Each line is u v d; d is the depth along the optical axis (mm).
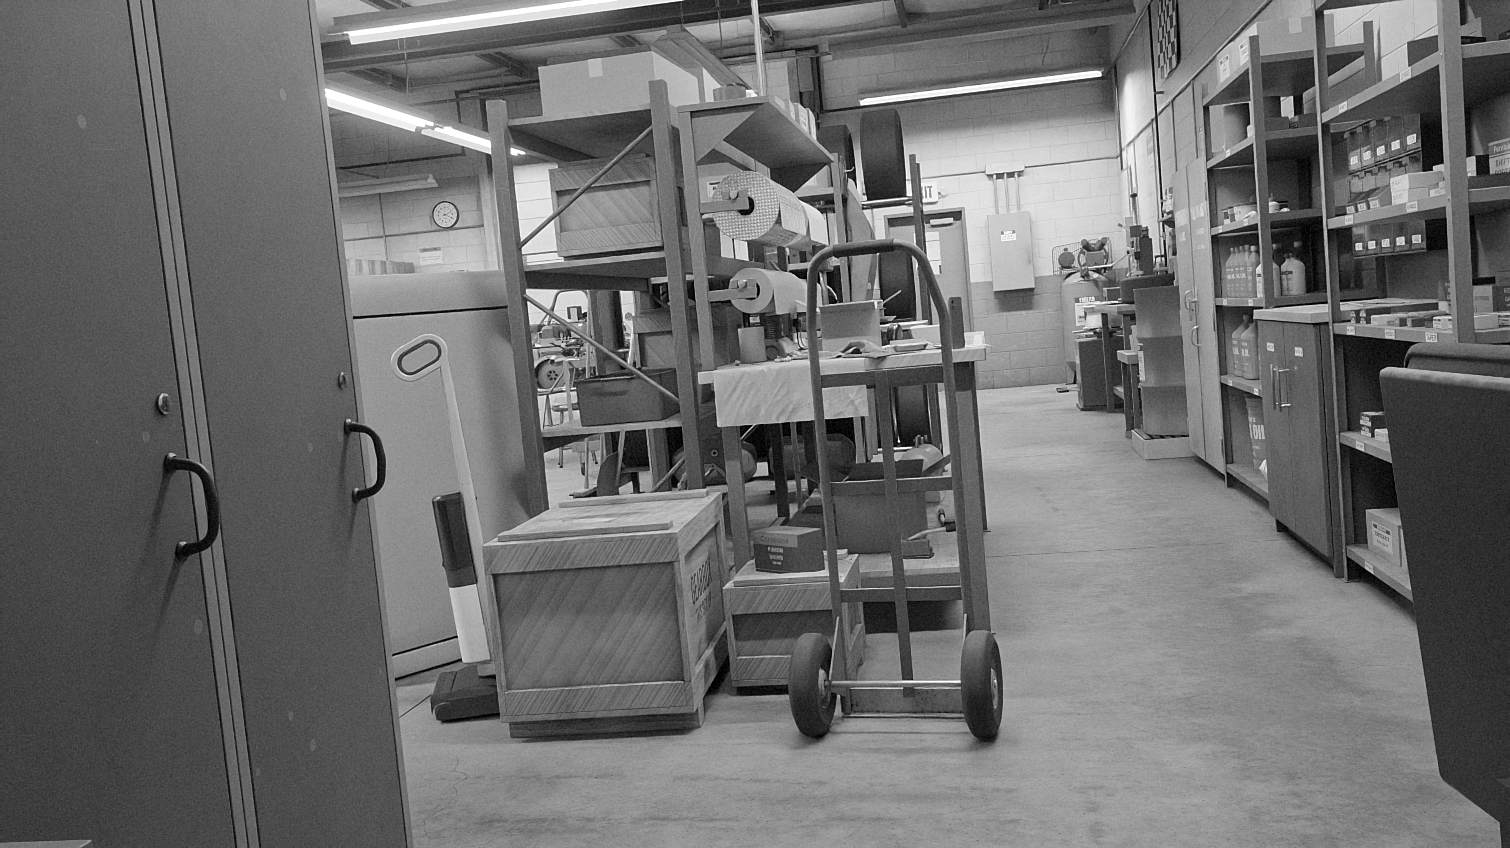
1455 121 3181
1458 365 1142
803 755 3198
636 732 3503
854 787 2954
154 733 1286
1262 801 2672
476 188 15896
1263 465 5966
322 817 1580
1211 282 6555
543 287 4640
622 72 4613
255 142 1551
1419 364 1215
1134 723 3211
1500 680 1109
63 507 1186
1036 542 5633
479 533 3831
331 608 1639
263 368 1528
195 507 1379
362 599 1719
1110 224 14747
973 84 13337
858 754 3169
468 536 3830
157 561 1310
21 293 1155
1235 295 6261
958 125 14915
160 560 1315
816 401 3389
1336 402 4386
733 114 4187
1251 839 2499
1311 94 6283
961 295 15210
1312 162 6358
